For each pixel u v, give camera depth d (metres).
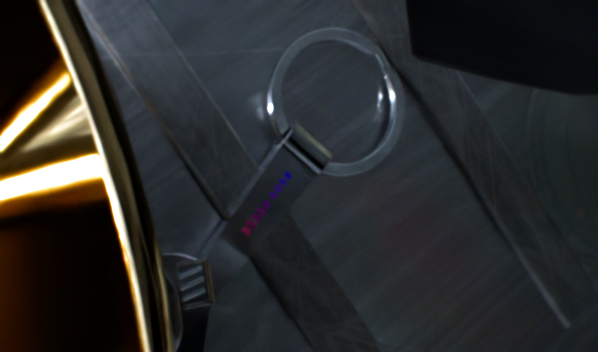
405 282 0.211
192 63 0.198
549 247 0.223
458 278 0.216
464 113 0.218
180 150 0.193
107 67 0.191
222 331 0.195
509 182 0.221
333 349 0.201
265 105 0.203
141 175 0.192
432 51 0.100
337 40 0.207
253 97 0.202
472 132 0.219
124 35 0.191
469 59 0.100
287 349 0.199
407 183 0.214
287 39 0.206
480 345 0.217
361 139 0.210
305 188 0.197
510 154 0.222
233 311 0.196
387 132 0.210
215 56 0.200
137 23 0.192
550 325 0.224
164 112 0.192
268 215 0.194
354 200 0.208
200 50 0.199
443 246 0.216
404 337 0.210
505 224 0.220
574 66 0.093
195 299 0.189
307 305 0.200
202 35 0.199
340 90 0.210
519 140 0.226
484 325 0.217
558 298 0.223
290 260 0.199
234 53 0.201
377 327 0.208
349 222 0.207
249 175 0.198
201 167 0.194
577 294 0.225
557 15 0.076
